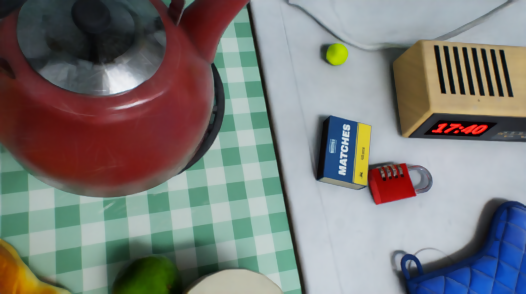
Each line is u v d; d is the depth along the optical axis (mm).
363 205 484
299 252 451
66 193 392
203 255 404
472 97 484
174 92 317
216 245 410
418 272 475
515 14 634
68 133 297
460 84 485
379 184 478
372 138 514
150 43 300
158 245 397
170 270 350
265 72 507
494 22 620
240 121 456
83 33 286
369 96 532
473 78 492
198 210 416
